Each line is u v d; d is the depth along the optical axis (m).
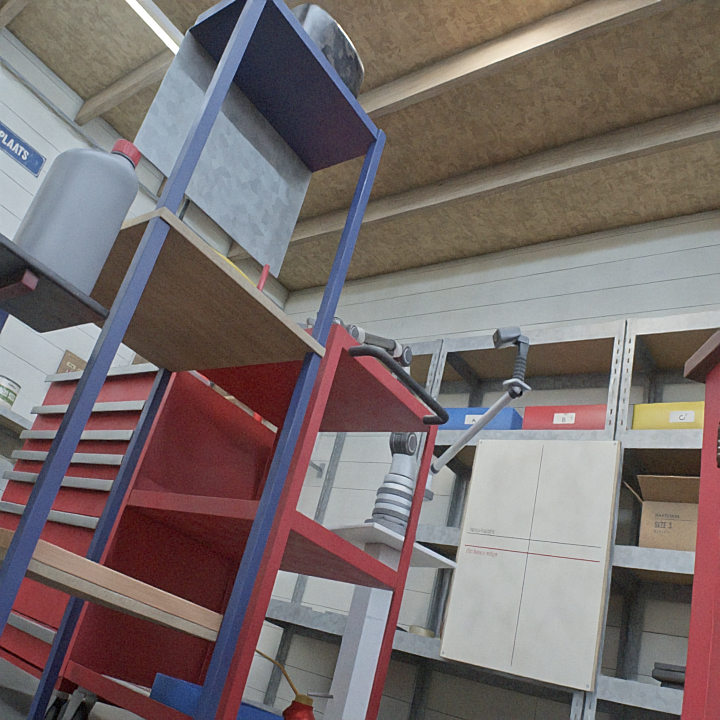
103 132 3.995
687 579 2.490
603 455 2.557
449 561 2.074
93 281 0.949
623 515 2.843
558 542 2.511
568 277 3.576
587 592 2.366
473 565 2.678
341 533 2.149
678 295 3.144
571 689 2.280
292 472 1.313
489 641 2.501
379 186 3.790
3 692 1.906
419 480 1.631
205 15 1.412
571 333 2.924
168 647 1.727
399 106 3.063
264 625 3.766
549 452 2.699
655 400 2.976
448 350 3.310
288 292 5.092
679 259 3.225
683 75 2.686
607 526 2.428
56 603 1.620
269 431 2.036
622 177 3.233
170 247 1.157
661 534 2.403
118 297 1.037
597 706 2.560
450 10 2.756
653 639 2.557
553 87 2.922
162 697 1.308
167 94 1.386
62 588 1.165
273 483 1.240
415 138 3.406
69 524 1.745
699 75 2.662
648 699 2.122
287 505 1.288
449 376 3.666
